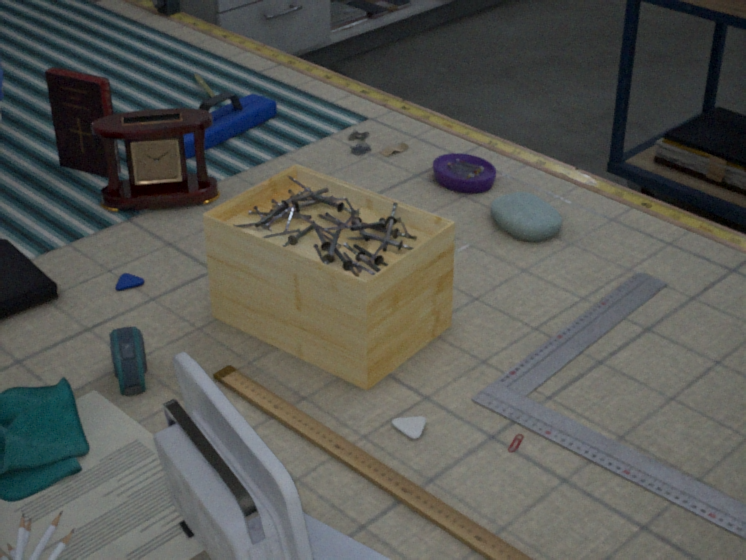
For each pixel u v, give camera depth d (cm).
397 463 128.5
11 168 188.7
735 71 455.3
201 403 112.7
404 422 133.4
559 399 137.8
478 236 169.8
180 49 232.0
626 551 117.2
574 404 137.0
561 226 172.1
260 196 151.8
